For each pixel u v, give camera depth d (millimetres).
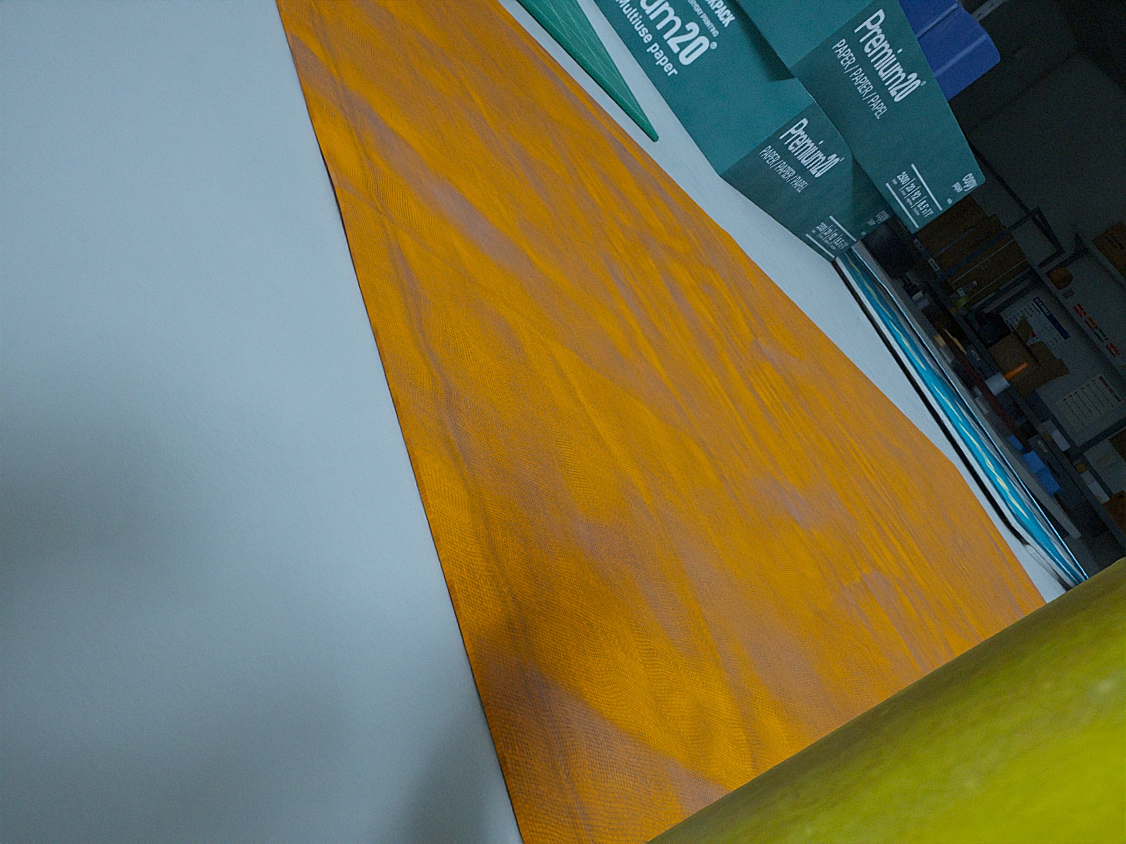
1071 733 52
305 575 109
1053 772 52
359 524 122
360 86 210
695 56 634
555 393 194
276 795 89
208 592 97
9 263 102
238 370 121
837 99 651
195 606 94
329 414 131
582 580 157
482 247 210
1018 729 54
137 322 112
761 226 649
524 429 173
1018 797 53
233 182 147
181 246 127
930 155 767
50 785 74
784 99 615
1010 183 9080
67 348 101
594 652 146
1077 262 8518
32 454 90
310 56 198
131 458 99
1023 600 563
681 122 635
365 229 169
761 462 287
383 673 109
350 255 163
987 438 1042
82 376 100
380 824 96
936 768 55
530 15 433
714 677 174
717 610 194
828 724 204
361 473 129
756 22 612
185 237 129
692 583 192
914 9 1169
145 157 133
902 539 386
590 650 146
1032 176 8992
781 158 655
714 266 416
